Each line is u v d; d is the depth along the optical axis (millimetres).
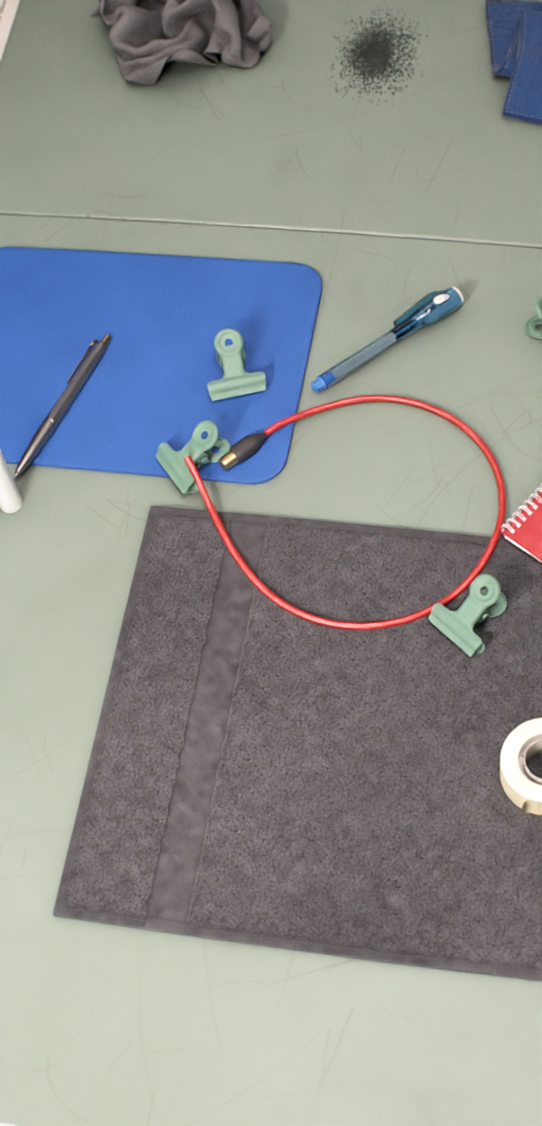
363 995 987
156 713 1091
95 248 1310
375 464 1181
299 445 1195
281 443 1194
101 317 1269
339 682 1091
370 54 1397
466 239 1281
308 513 1165
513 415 1192
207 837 1044
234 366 1213
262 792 1056
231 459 1178
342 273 1273
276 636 1113
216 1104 960
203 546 1154
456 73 1378
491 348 1224
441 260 1272
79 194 1343
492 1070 955
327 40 1412
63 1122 962
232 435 1201
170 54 1383
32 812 1068
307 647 1106
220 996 994
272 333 1246
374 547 1141
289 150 1347
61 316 1274
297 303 1258
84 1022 993
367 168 1328
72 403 1229
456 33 1404
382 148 1339
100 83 1410
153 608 1132
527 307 1241
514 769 1027
